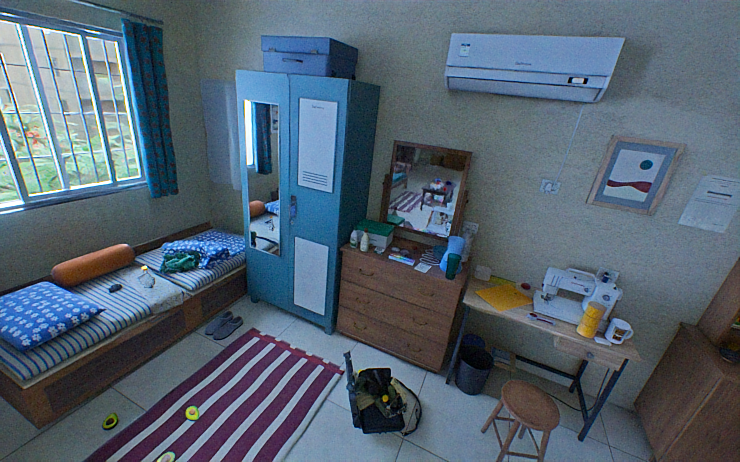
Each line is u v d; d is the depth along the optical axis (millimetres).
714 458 1691
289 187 2276
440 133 2199
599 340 1751
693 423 1680
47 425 1741
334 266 2332
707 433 1667
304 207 2276
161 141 2748
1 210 2015
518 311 1947
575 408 2213
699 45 1554
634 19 1621
